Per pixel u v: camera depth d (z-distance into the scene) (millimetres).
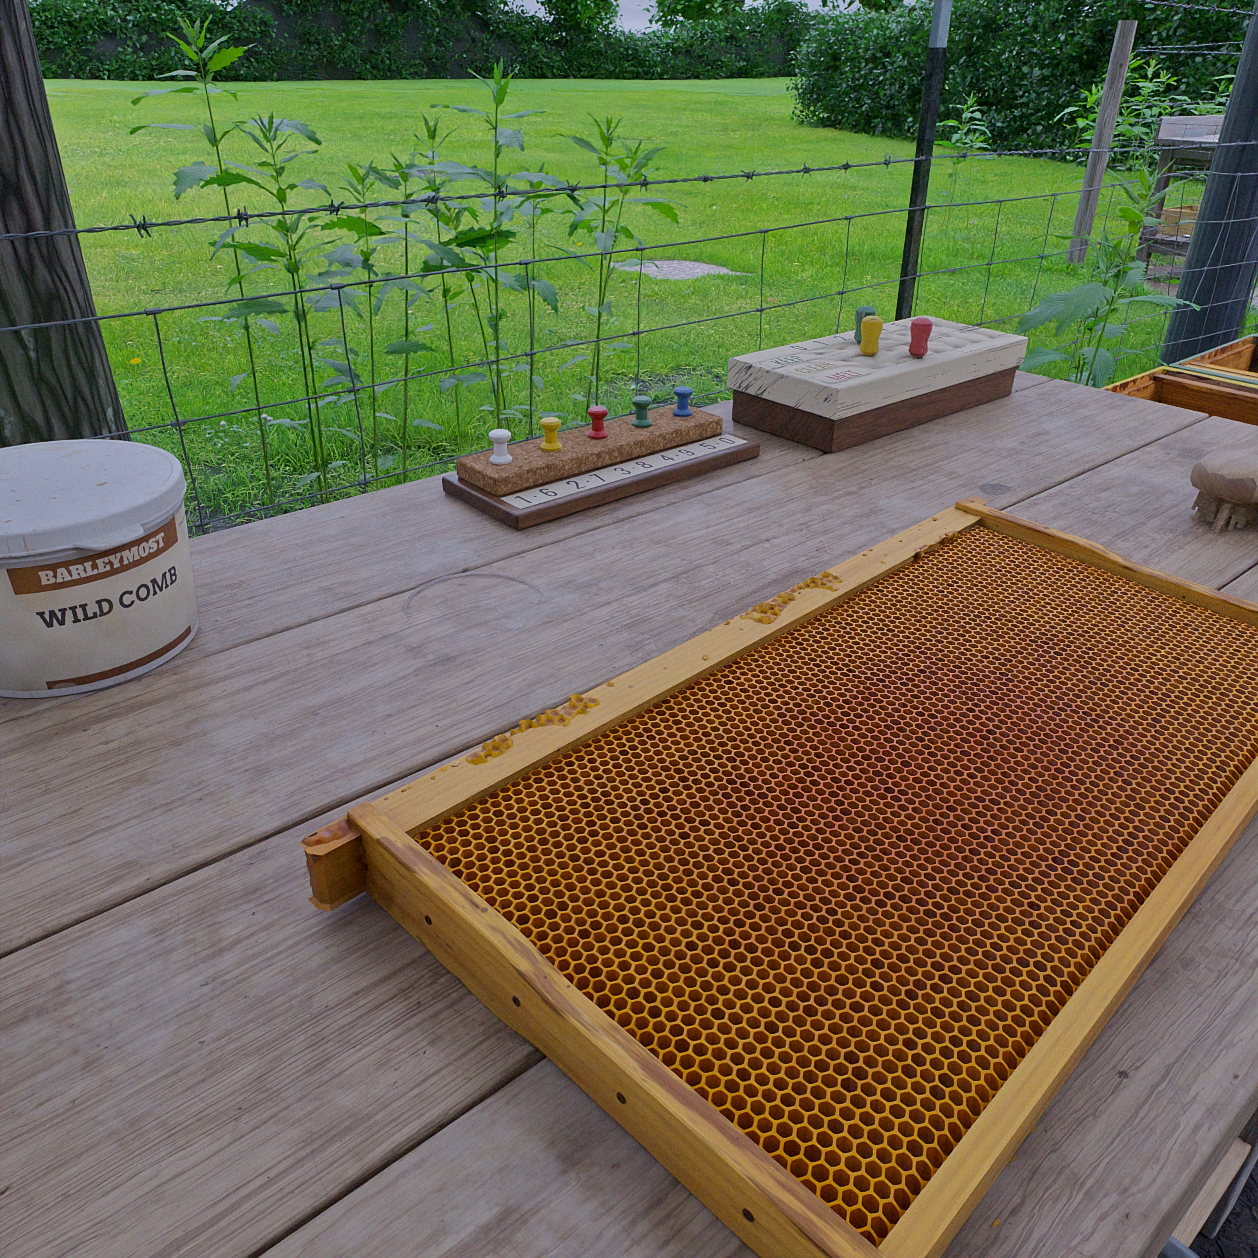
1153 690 477
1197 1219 991
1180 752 437
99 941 364
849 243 7176
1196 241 3181
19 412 1789
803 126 19836
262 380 4050
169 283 5550
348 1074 319
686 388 825
